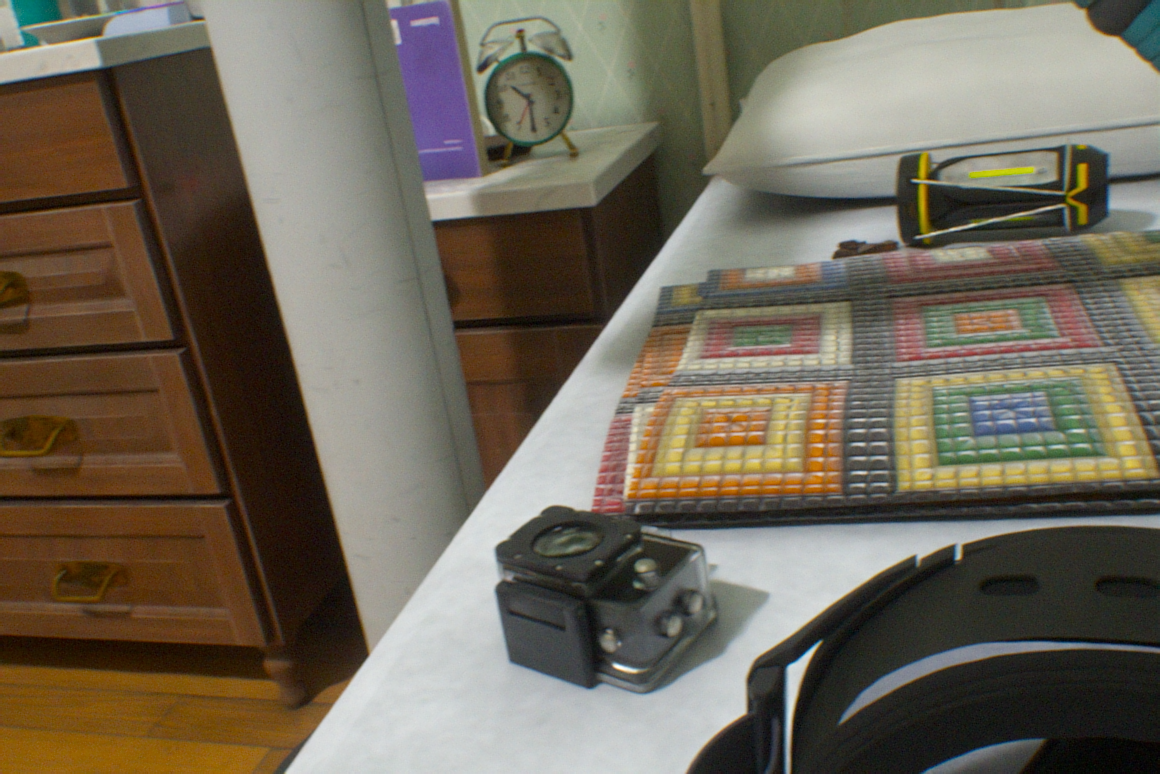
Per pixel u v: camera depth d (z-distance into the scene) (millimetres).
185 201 1244
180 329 1243
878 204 987
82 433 1326
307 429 1471
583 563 391
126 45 1139
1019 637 252
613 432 573
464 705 397
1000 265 695
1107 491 442
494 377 1294
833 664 280
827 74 987
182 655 1642
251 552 1352
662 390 602
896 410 520
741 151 950
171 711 1511
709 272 780
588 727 374
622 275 1310
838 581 438
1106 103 876
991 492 454
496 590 404
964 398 521
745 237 953
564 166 1249
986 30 1014
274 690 1519
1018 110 893
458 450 1002
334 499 1013
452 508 1005
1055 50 910
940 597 272
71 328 1266
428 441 974
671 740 362
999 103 896
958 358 573
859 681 266
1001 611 260
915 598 276
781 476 484
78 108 1147
